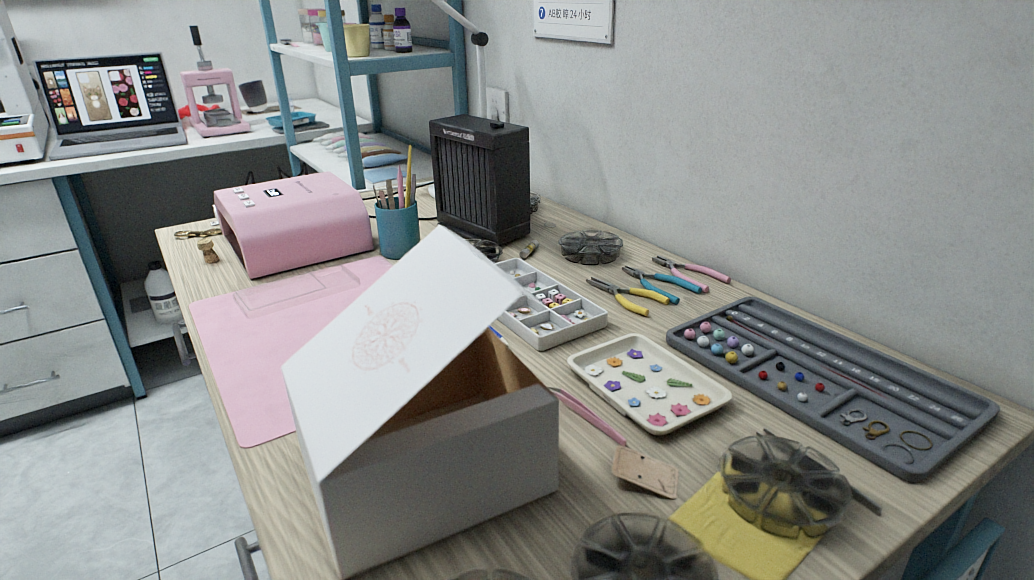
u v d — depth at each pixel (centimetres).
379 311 50.9
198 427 180.2
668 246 99.9
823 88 71.3
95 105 180.2
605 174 108.4
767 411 62.3
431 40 147.6
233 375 69.9
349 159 133.1
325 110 218.2
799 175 76.9
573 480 54.3
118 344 183.3
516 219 102.4
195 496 155.8
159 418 184.4
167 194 227.8
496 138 93.6
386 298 51.7
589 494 52.8
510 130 95.5
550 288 84.6
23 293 163.8
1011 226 59.4
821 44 70.2
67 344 174.2
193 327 80.3
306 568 46.7
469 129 96.9
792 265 81.2
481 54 118.9
